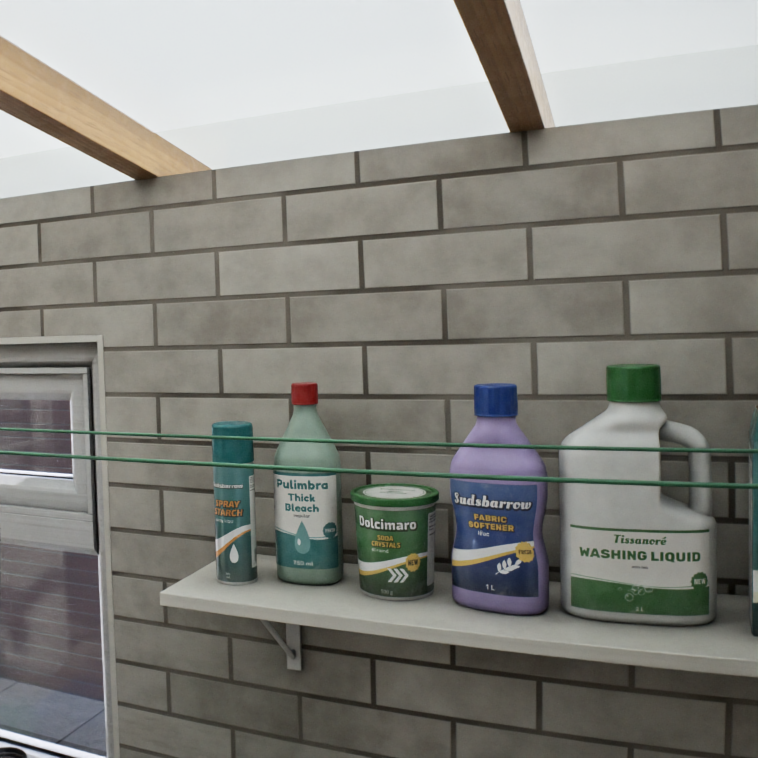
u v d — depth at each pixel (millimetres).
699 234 982
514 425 967
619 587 897
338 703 1205
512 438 956
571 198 1052
